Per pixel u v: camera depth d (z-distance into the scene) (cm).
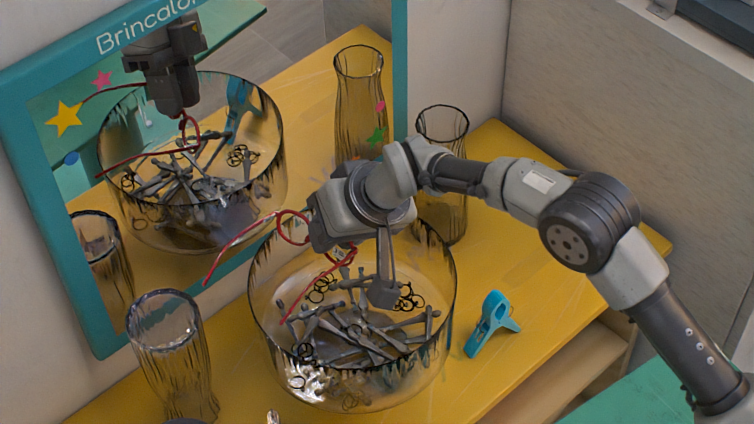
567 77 144.1
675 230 144.4
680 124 132.2
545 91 149.5
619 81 136.4
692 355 85.9
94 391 129.9
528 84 151.6
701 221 139.2
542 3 139.6
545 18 140.8
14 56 92.6
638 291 84.5
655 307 85.4
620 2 128.0
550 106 150.5
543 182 86.7
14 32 91.1
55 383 123.6
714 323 149.1
